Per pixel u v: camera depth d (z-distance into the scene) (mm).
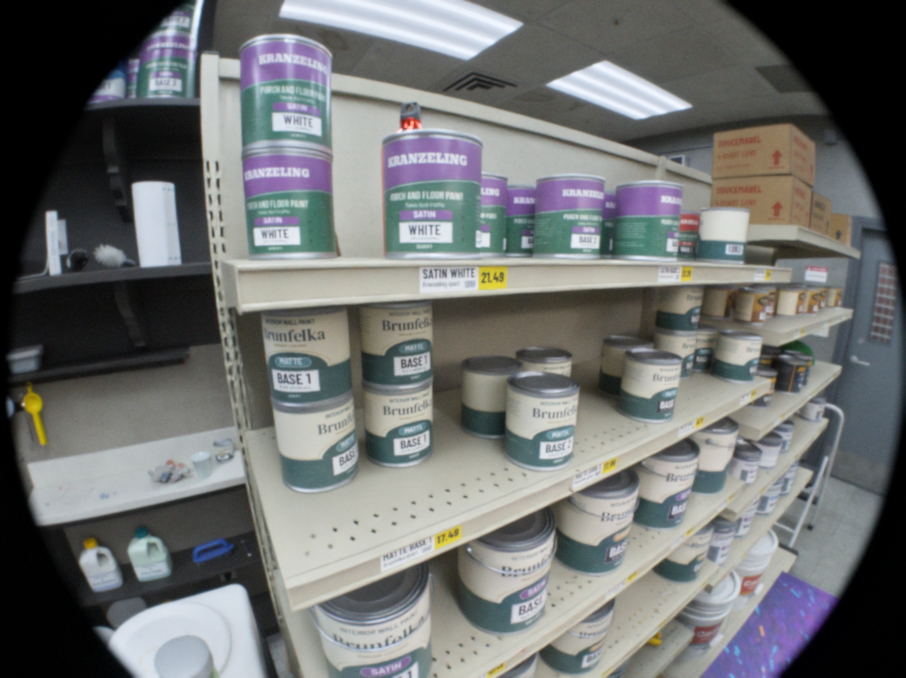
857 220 2358
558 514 790
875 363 2454
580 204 559
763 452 1316
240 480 1371
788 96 2269
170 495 1247
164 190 982
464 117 790
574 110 3144
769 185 947
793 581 926
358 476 550
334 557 397
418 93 714
